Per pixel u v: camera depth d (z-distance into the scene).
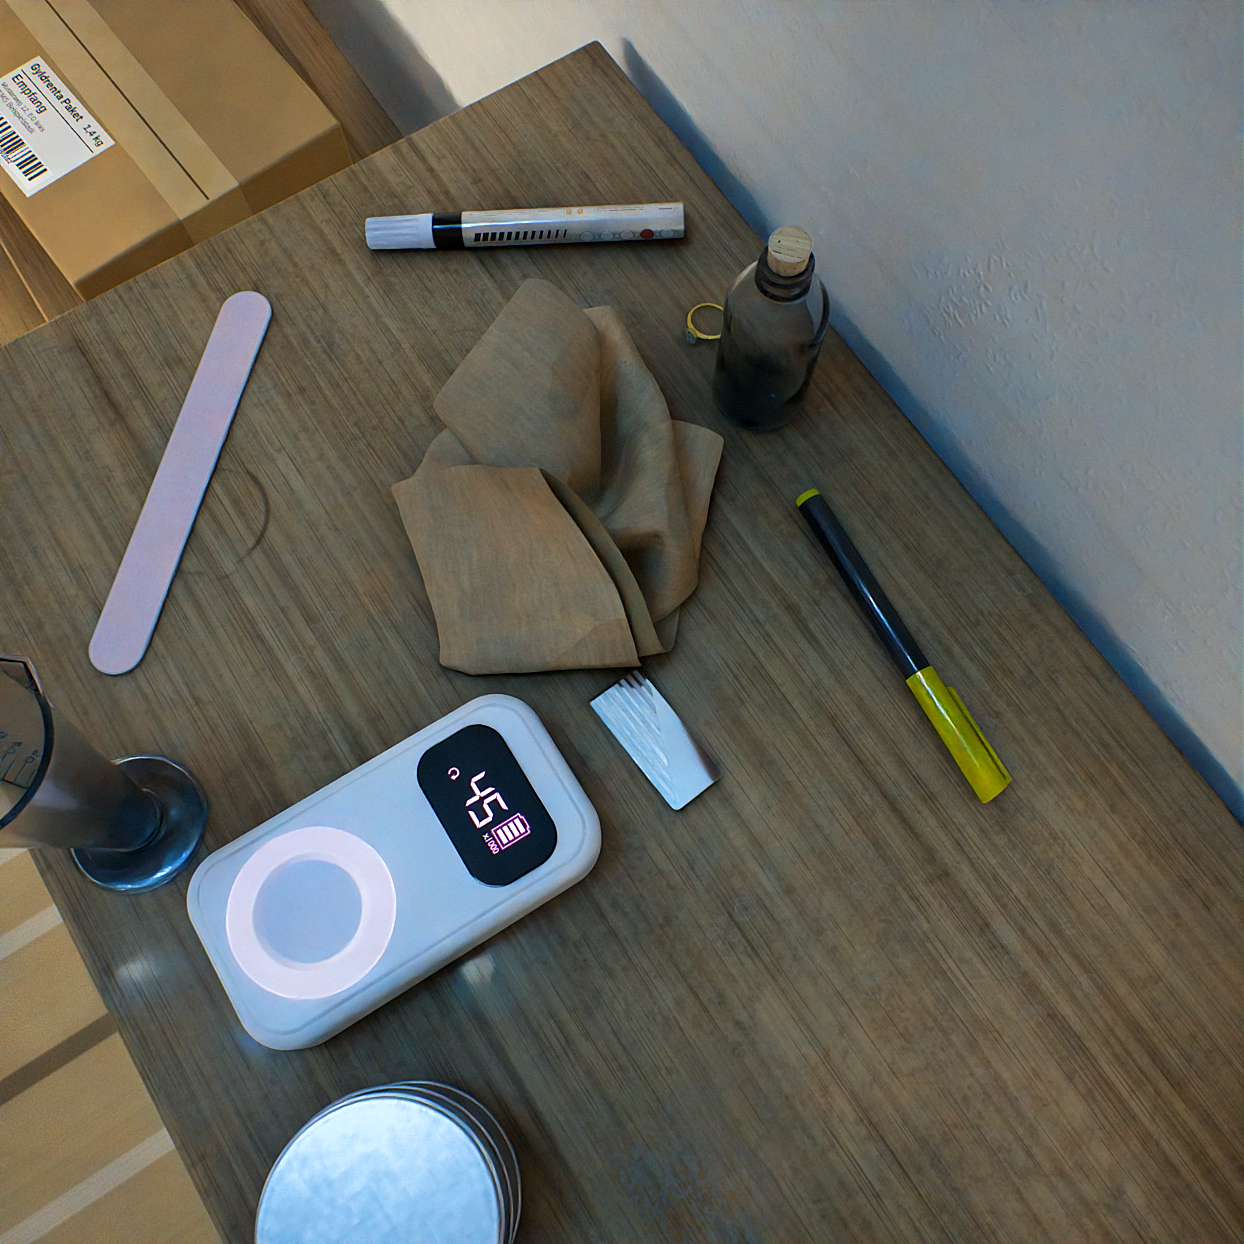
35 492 0.472
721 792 0.435
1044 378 0.412
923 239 0.430
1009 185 0.373
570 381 0.420
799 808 0.434
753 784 0.436
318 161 0.815
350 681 0.448
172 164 0.789
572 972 0.415
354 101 0.968
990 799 0.425
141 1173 1.119
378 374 0.490
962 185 0.393
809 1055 0.406
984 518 0.471
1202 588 0.399
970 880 0.426
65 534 0.466
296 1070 0.404
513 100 0.535
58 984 1.173
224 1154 0.396
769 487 0.475
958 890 0.424
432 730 0.413
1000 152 0.368
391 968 0.386
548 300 0.418
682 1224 0.390
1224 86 0.285
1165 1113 0.401
